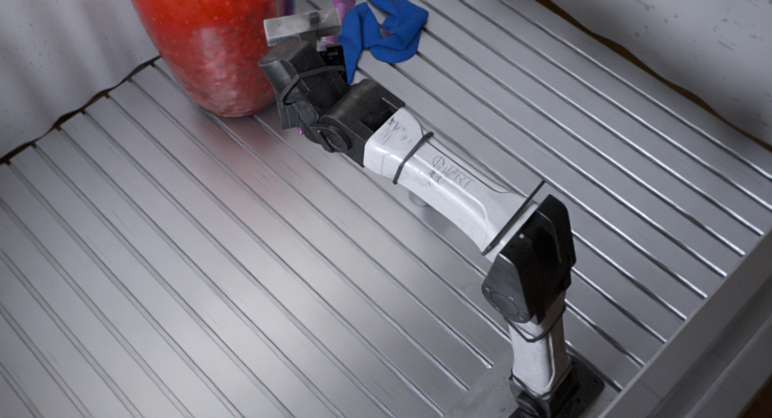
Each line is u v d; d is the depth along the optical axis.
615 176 1.382
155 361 1.235
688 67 1.432
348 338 1.245
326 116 0.848
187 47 1.244
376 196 1.376
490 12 1.587
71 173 1.419
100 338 1.257
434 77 1.506
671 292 1.268
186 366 1.230
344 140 0.846
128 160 1.430
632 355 1.219
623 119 1.443
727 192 1.359
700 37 1.365
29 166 1.430
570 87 1.484
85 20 1.370
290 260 1.318
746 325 0.350
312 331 1.253
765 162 1.387
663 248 1.308
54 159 1.436
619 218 1.339
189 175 1.424
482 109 1.464
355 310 1.269
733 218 1.346
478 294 1.276
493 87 1.490
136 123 1.487
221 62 1.277
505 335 1.252
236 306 1.282
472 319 1.255
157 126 1.467
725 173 1.378
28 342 1.270
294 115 1.012
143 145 1.446
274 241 1.337
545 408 1.031
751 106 1.374
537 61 1.519
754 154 1.396
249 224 1.355
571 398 1.087
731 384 0.327
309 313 1.268
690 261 1.295
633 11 1.453
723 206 1.346
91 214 1.375
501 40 1.548
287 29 0.953
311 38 0.962
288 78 0.878
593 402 1.166
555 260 0.848
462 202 0.808
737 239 1.313
